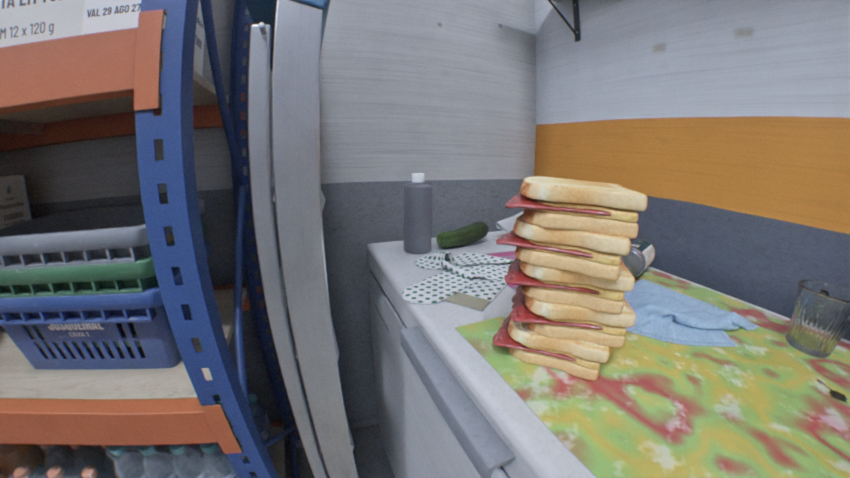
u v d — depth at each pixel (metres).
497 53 0.907
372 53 0.777
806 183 0.311
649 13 0.544
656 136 0.605
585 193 0.241
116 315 0.342
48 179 0.513
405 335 0.401
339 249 0.870
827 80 0.253
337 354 0.446
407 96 0.840
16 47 0.163
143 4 0.212
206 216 0.715
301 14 0.308
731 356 0.253
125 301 0.332
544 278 0.275
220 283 0.762
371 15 0.748
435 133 0.896
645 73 0.600
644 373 0.261
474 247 0.735
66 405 0.262
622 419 0.207
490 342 0.348
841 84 0.236
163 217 0.274
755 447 0.138
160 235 0.276
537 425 0.218
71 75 0.200
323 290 0.396
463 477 0.310
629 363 0.282
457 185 0.959
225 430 0.345
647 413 0.207
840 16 0.211
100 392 0.308
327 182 0.817
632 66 0.630
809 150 0.300
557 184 0.258
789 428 0.141
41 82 0.186
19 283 0.256
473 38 0.867
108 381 0.334
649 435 0.183
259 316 0.816
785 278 0.349
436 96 0.870
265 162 0.357
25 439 0.223
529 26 0.926
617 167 0.727
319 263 0.386
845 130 0.243
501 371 0.294
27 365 0.301
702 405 0.198
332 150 0.802
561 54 0.851
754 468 0.123
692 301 0.398
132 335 0.365
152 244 0.274
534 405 0.242
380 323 0.695
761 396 0.184
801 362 0.206
